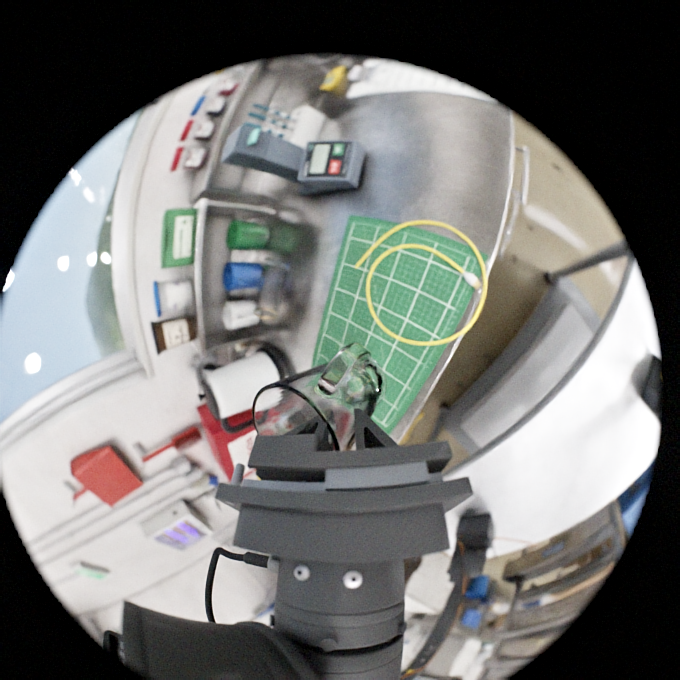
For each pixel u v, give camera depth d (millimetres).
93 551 294
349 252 288
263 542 55
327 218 283
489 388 710
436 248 198
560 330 342
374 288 289
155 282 276
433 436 830
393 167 163
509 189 79
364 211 236
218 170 234
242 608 1077
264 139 116
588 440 131
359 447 103
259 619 831
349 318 344
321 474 80
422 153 121
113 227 179
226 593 1162
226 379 437
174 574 1092
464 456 1091
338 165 175
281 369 516
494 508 323
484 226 139
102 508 378
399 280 256
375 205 220
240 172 276
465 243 170
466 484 54
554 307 371
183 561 1127
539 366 452
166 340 359
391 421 364
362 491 62
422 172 144
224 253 429
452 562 265
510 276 575
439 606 848
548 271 402
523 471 259
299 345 468
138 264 263
